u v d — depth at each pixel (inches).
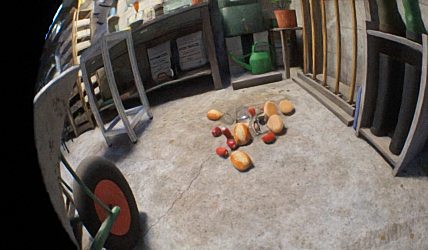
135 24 52.50
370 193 18.14
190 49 63.01
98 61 43.19
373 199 17.04
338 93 40.99
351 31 38.97
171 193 24.00
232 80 61.40
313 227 16.64
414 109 15.53
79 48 39.11
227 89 62.15
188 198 23.14
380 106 22.68
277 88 56.37
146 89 57.41
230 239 16.78
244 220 19.33
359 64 40.61
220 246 15.81
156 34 48.17
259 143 33.42
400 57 23.26
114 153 35.15
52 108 2.55
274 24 64.14
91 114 55.36
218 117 43.31
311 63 57.74
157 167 29.95
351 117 33.32
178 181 26.49
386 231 11.48
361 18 32.52
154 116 52.53
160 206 21.36
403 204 13.43
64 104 4.08
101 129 34.75
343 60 47.88
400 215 12.21
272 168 27.22
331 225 16.11
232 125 40.54
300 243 15.02
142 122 50.03
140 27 43.80
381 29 17.02
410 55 20.81
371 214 15.11
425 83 10.90
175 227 18.09
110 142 38.29
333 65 54.57
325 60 42.04
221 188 24.74
